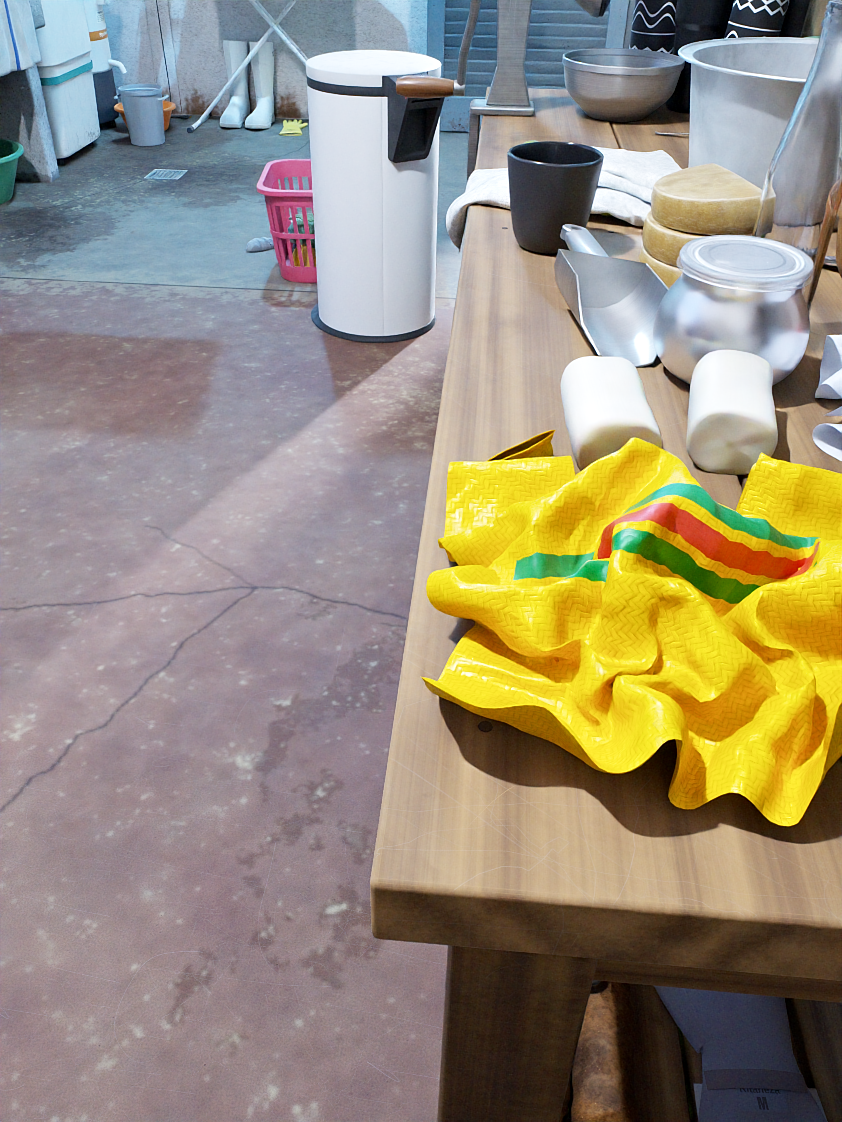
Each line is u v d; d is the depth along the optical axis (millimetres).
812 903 319
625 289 740
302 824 1304
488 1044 477
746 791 333
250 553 1817
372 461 2106
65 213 3564
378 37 4697
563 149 858
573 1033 463
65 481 2019
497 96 1333
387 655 1587
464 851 334
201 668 1555
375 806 1331
